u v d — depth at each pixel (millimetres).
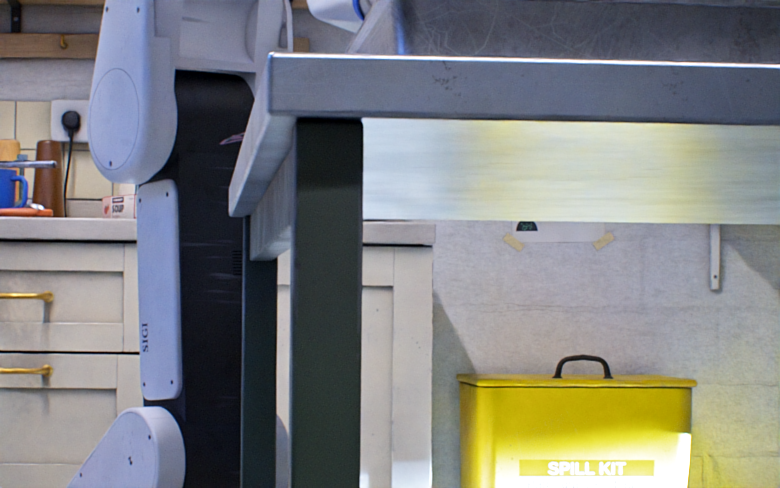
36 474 3913
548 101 1206
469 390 4355
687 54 1258
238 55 2786
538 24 1249
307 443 1206
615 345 4616
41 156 4345
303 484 1205
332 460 1207
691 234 4636
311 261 1209
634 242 4625
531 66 1206
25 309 3927
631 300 4621
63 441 3926
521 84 1205
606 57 1254
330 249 1210
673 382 4245
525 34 1249
